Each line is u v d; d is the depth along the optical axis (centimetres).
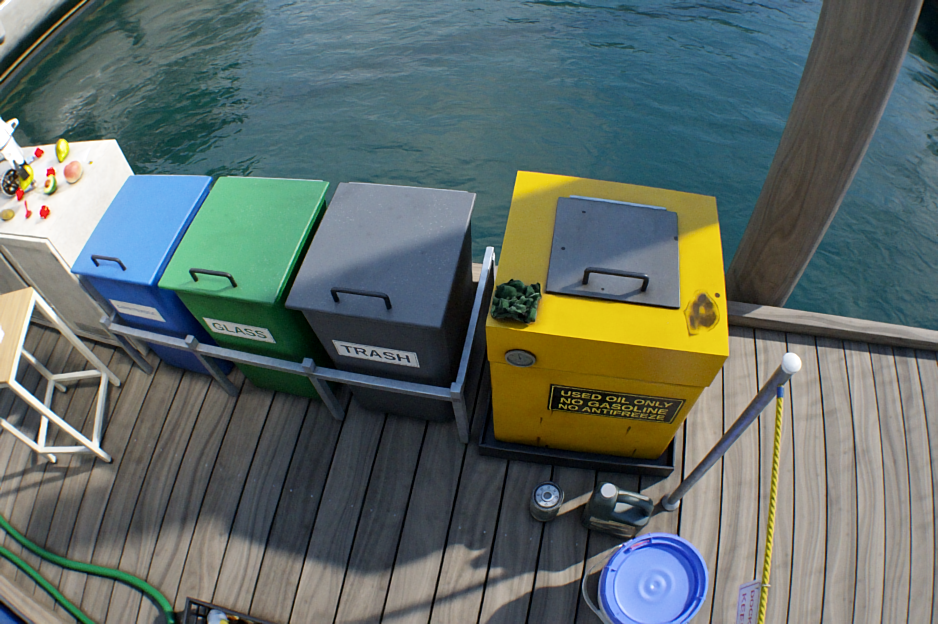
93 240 162.9
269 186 169.8
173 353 198.0
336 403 189.7
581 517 174.6
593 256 139.6
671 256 138.7
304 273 149.1
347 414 199.2
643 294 132.6
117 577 157.0
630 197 151.7
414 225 156.8
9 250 162.6
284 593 161.5
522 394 156.0
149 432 195.1
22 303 146.7
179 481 183.7
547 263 139.9
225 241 157.6
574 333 128.4
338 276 148.0
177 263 154.0
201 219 163.8
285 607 158.6
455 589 162.7
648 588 138.2
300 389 196.9
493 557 168.5
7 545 159.8
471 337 173.4
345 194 165.3
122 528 171.3
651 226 144.5
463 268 165.0
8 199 165.6
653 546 145.0
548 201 151.8
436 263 148.9
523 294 132.9
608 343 127.4
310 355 177.5
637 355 129.4
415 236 154.5
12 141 141.3
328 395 181.8
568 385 147.1
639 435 166.3
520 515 176.2
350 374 167.7
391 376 170.3
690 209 148.7
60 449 175.5
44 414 148.7
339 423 197.3
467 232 162.7
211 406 201.7
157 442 193.5
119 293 163.4
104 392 191.9
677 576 139.4
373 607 159.5
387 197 163.6
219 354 173.1
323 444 192.8
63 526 169.0
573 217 147.1
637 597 137.1
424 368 161.1
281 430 196.0
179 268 152.8
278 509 178.8
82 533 168.3
